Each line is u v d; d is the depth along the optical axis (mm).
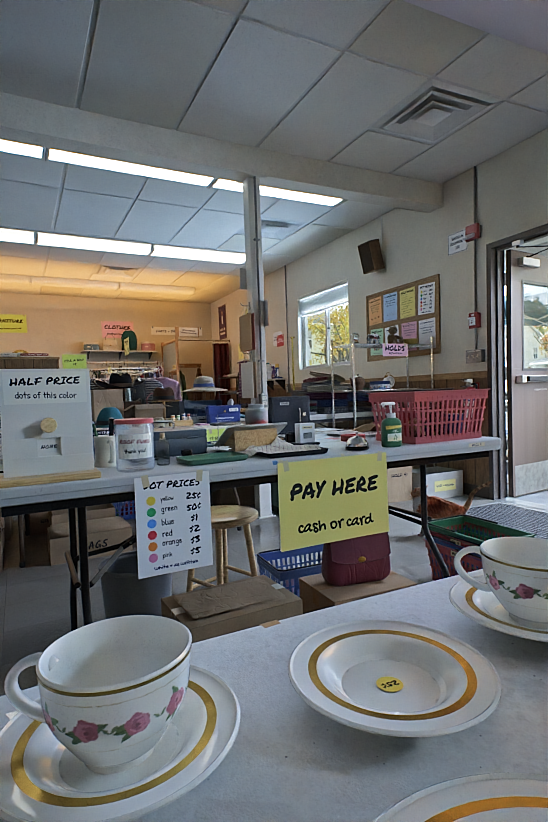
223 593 1771
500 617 469
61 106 3199
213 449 1799
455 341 4553
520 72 3047
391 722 308
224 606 1659
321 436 2421
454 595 488
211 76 2948
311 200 4611
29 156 3841
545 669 393
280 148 3813
